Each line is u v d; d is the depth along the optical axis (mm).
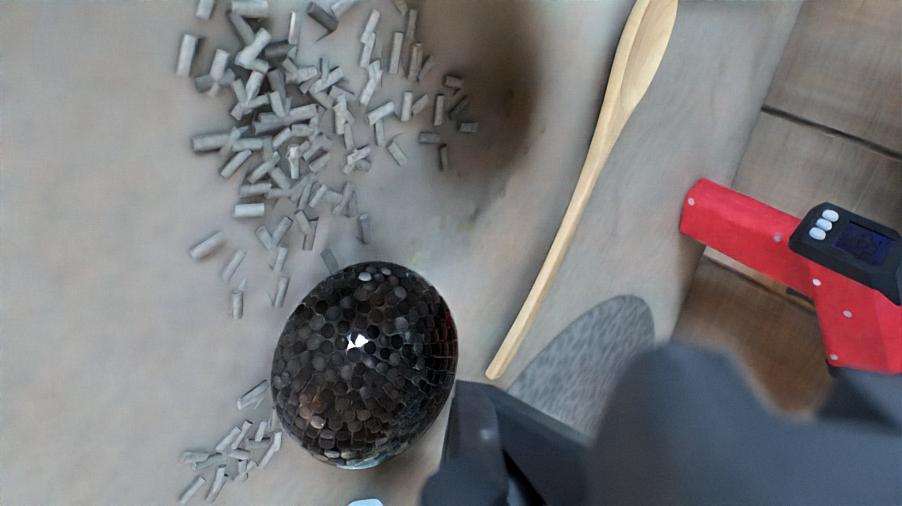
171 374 206
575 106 326
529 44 275
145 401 203
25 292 161
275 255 218
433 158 259
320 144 209
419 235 273
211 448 233
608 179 392
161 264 187
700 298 643
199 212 189
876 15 505
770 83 564
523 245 346
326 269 239
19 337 165
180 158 177
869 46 512
